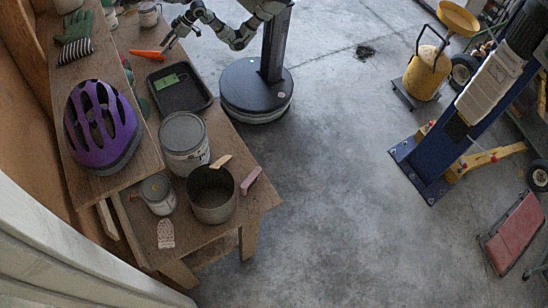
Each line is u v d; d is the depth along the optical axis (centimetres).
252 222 127.6
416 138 237.8
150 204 99.0
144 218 107.0
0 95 51.1
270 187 118.1
